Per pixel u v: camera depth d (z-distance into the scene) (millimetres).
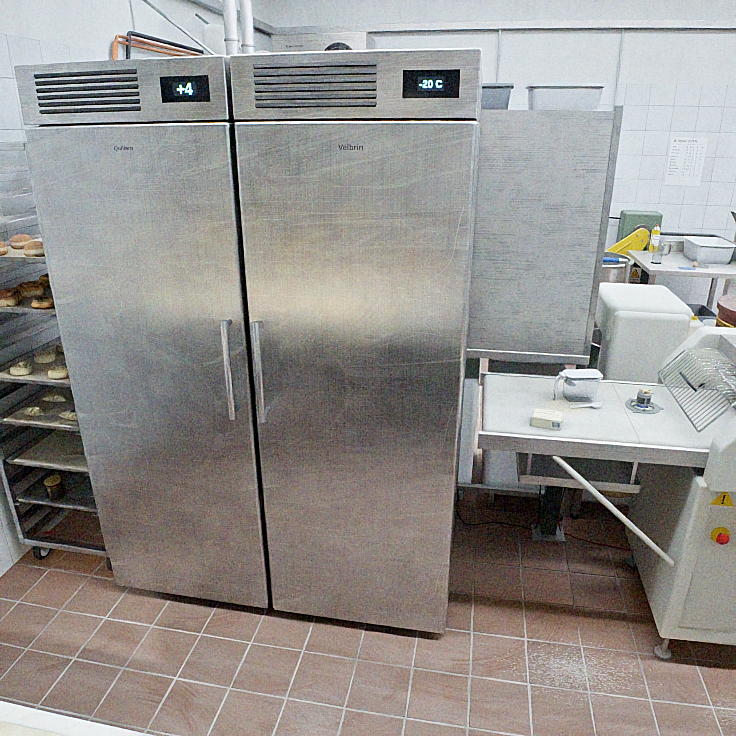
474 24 4861
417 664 2123
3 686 2010
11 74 2386
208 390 1991
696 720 1891
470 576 2553
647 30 4693
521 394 2203
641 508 2399
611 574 2553
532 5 4782
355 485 2023
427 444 1913
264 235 1755
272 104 1615
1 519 2513
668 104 4862
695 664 2101
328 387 1903
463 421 2874
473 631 2266
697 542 1888
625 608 2367
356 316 1796
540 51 4897
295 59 1563
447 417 1865
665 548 2076
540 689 2019
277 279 1799
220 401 1999
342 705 1966
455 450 1905
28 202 2548
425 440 1909
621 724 1886
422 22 4927
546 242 2432
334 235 1717
